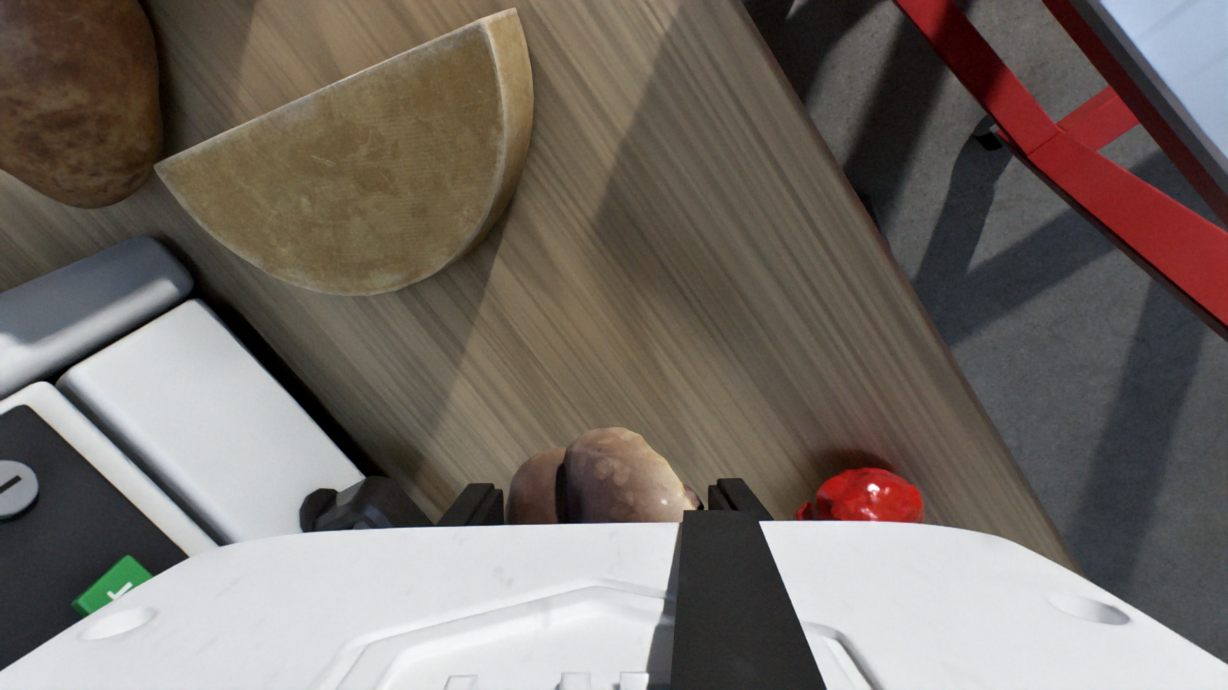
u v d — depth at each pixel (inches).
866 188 36.64
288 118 8.61
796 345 9.66
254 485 10.24
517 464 11.84
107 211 11.48
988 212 35.75
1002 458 9.70
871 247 8.82
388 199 8.82
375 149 8.53
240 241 9.79
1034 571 2.65
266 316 11.69
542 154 9.29
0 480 7.76
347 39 9.21
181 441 9.69
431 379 11.46
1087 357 37.87
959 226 36.39
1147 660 2.03
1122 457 39.94
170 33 9.77
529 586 2.47
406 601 2.38
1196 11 6.10
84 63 8.60
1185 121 6.51
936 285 38.04
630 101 8.71
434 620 2.26
